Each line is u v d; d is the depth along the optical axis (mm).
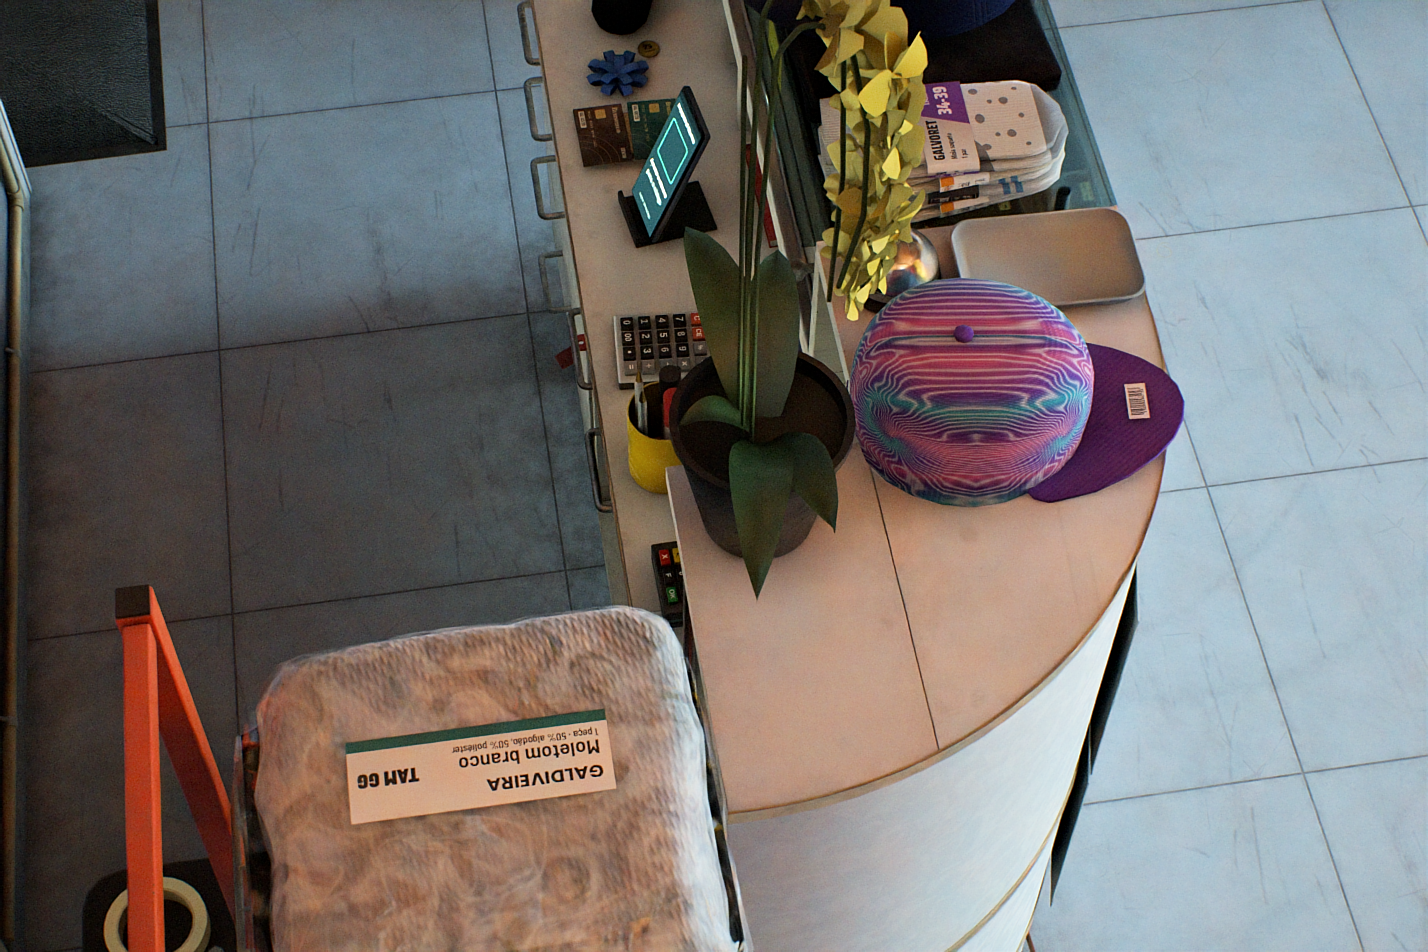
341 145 3628
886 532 1822
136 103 3668
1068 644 1765
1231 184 3588
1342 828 2973
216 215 3546
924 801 1777
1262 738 3046
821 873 1807
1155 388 1879
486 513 3241
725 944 1296
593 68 2618
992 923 2159
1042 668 1753
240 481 3270
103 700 3072
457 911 1293
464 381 3370
